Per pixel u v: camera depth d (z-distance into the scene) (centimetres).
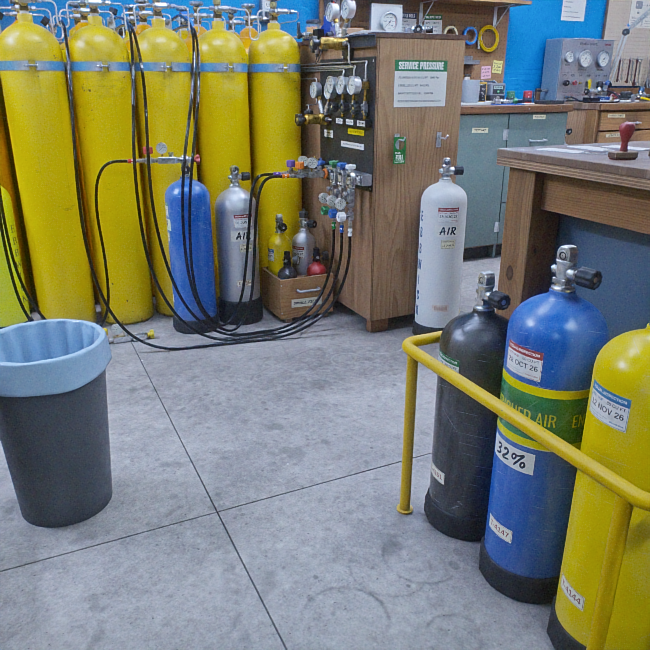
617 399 101.4
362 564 145.9
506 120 369.0
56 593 137.6
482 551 142.0
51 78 246.9
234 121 280.8
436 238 256.4
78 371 145.0
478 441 144.4
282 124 290.2
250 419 208.5
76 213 268.1
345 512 163.5
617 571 102.3
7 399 143.5
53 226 262.7
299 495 170.2
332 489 172.8
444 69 253.5
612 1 452.7
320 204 304.3
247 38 310.4
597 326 116.4
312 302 293.8
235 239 275.6
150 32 260.4
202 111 279.9
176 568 144.7
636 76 484.3
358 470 181.2
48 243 264.6
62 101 253.2
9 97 246.3
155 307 311.9
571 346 115.0
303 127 308.7
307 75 296.1
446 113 260.3
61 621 130.4
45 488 153.0
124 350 262.0
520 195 148.9
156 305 303.5
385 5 364.6
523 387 121.5
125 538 154.2
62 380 142.5
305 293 290.8
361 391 227.4
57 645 124.9
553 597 129.7
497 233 393.7
